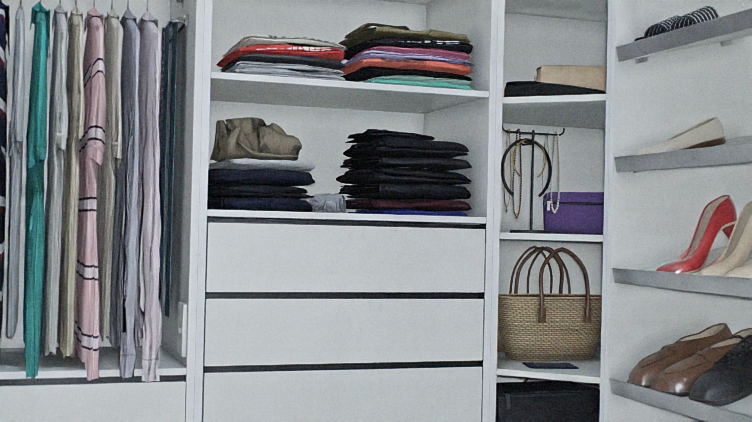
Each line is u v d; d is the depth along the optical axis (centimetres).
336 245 248.0
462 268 258.6
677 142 241.9
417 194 258.7
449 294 261.8
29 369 222.2
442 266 256.9
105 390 230.4
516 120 302.5
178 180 256.5
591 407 273.4
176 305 254.0
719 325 251.1
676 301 253.1
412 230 254.3
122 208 238.4
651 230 250.9
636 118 249.7
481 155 264.9
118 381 235.2
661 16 252.1
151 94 234.7
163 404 234.5
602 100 252.0
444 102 274.2
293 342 244.4
